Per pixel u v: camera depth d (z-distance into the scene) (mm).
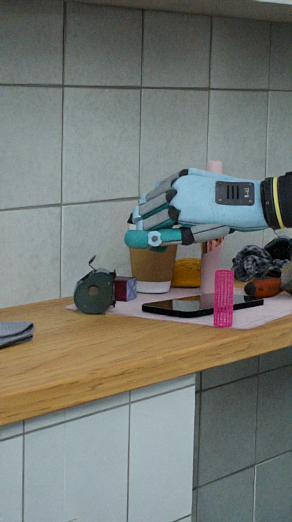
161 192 1383
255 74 1896
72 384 1162
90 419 1221
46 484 1180
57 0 1532
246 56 1873
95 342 1323
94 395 1189
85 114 1604
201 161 1812
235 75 1856
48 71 1542
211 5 1567
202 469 1899
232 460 1962
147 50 1688
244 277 1766
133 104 1678
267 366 2013
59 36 1550
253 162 1918
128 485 1280
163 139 1736
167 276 1632
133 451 1280
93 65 1606
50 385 1139
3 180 1501
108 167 1651
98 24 1605
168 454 1329
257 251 1824
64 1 1553
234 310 1527
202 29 1780
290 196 1340
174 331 1391
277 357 2034
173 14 1724
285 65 1959
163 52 1716
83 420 1213
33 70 1521
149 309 1487
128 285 1568
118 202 1675
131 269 1646
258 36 1892
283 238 1862
